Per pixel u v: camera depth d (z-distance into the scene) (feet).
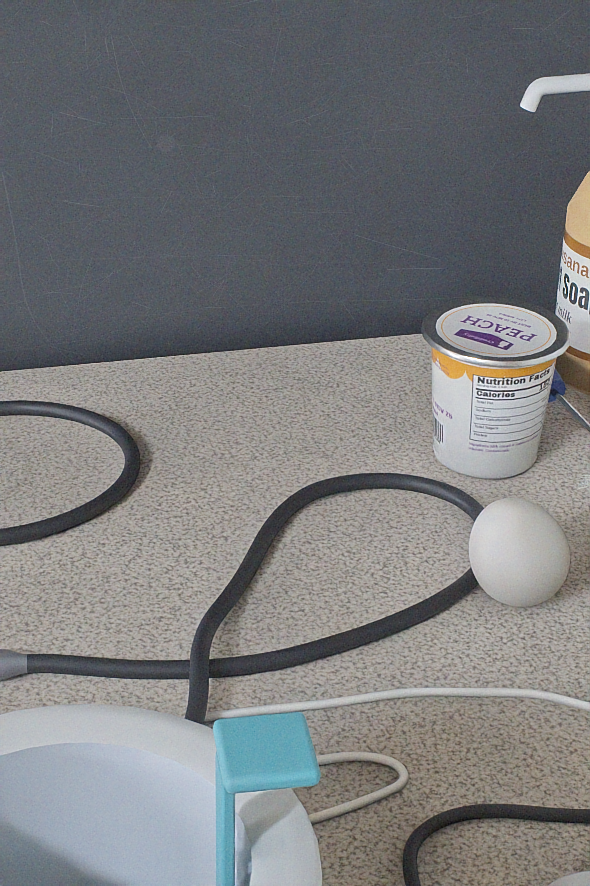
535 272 3.207
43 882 1.550
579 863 1.972
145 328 3.071
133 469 2.669
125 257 2.992
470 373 2.606
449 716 2.199
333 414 2.886
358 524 2.590
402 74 2.944
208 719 2.173
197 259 3.027
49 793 1.499
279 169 2.978
